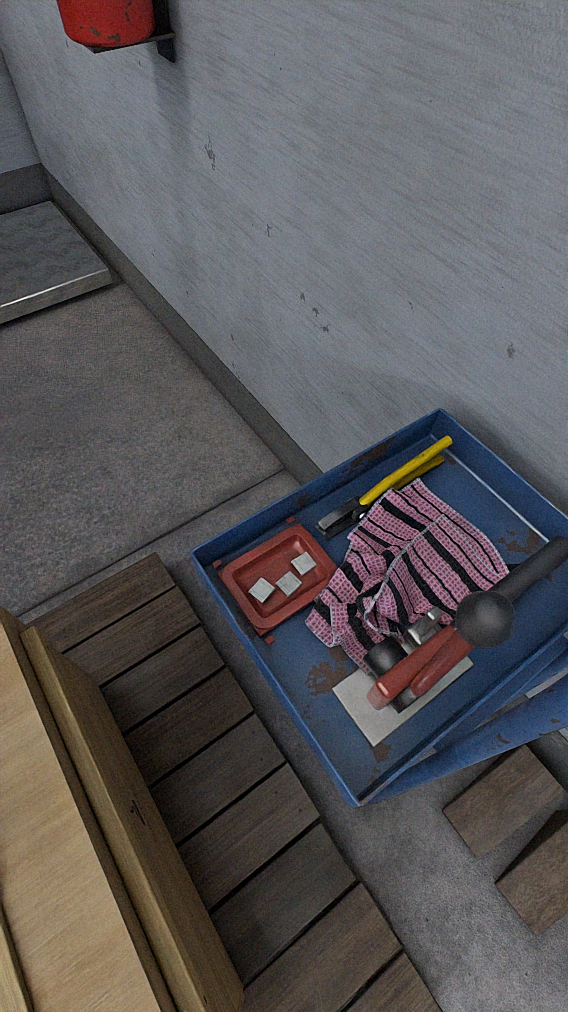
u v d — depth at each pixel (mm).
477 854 978
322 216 807
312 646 598
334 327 930
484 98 512
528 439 678
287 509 672
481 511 702
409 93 578
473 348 681
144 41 863
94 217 1890
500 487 705
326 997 785
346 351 936
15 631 658
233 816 914
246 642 557
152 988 446
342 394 1022
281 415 1332
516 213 542
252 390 1416
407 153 619
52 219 2059
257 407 1444
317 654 593
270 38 715
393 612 571
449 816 1011
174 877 734
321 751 487
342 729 550
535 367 615
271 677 525
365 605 560
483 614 305
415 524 685
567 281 532
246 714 1008
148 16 841
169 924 511
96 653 1070
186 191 1161
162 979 479
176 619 1112
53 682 627
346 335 911
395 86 588
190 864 875
